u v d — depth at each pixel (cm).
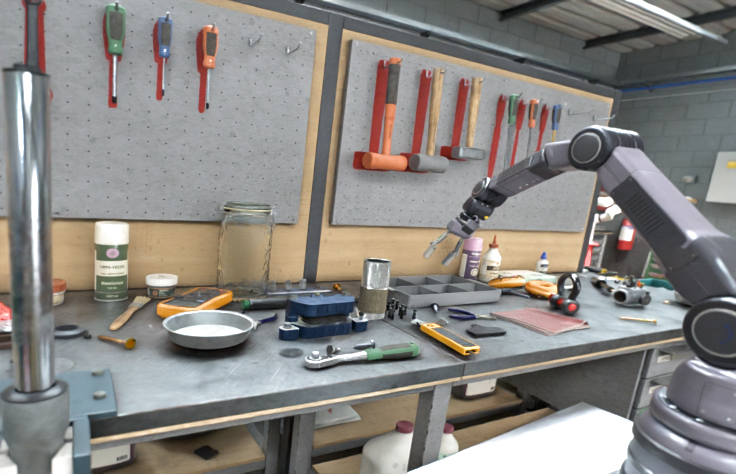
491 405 199.9
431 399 85.9
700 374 53.3
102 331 82.2
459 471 71.4
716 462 50.7
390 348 79.8
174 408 58.4
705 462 51.2
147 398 59.9
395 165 126.8
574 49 528.6
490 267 153.5
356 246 139.7
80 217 102.0
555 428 87.0
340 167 128.7
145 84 101.7
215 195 114.7
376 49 125.3
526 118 156.7
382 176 135.7
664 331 112.2
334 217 131.5
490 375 91.7
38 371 44.0
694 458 51.9
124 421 55.8
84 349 73.7
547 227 174.5
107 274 98.8
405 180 139.7
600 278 178.2
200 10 103.2
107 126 100.2
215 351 77.5
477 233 161.4
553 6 447.6
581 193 179.2
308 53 116.9
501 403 202.5
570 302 119.3
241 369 71.3
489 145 151.8
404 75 131.2
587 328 109.0
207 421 61.2
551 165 79.8
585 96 170.7
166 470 139.5
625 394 126.1
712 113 485.6
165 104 104.5
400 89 131.6
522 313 116.2
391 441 124.7
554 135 156.6
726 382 51.2
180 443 154.0
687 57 505.3
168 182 108.8
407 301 114.1
